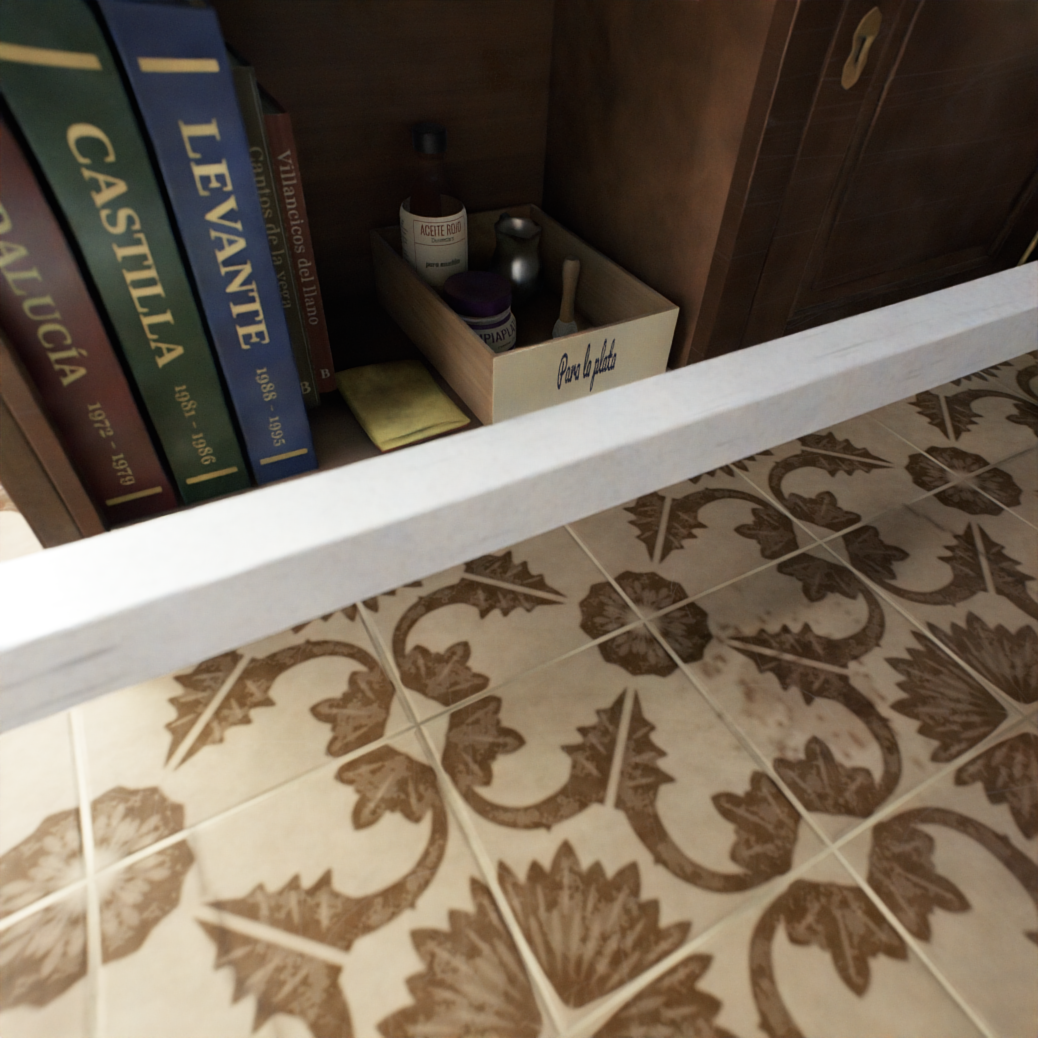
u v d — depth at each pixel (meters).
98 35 0.337
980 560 0.645
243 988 0.383
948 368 0.509
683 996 0.391
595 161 0.687
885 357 0.455
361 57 0.617
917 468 0.737
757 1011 0.389
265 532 0.313
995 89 0.593
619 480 0.394
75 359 0.413
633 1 0.581
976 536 0.668
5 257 0.369
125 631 0.287
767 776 0.484
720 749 0.496
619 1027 0.379
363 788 0.462
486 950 0.401
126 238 0.388
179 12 0.344
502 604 0.576
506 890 0.423
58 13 0.329
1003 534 0.672
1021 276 0.547
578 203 0.732
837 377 0.441
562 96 0.701
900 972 0.407
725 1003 0.390
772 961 0.406
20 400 0.367
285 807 0.451
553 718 0.505
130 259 0.395
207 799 0.452
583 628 0.563
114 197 0.374
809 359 0.446
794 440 0.761
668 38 0.560
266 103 0.497
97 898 0.411
